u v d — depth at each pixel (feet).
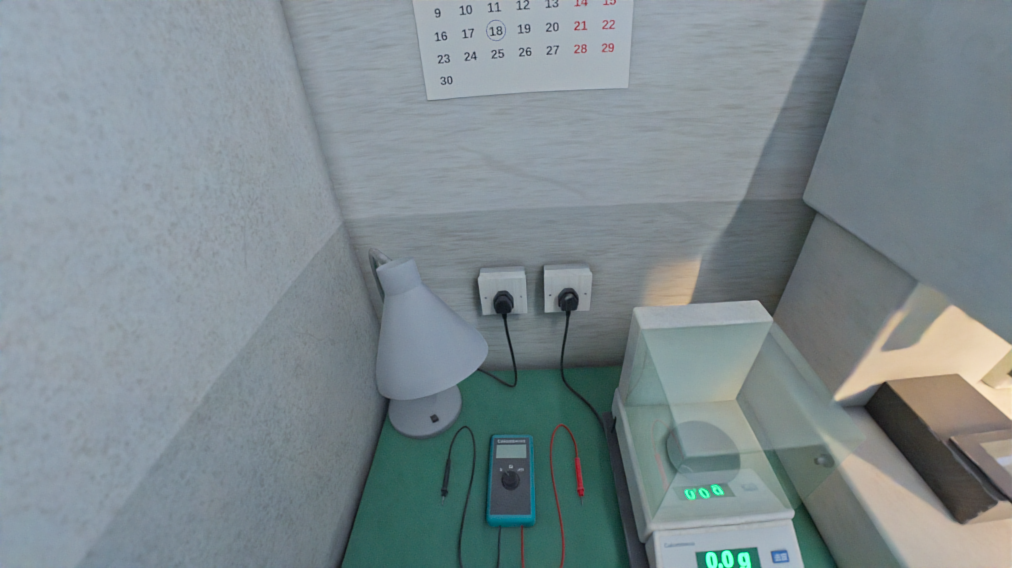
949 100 1.012
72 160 0.728
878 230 1.320
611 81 1.670
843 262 1.642
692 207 2.025
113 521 0.756
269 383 1.401
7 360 0.596
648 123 1.778
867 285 1.505
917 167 1.141
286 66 1.566
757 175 1.899
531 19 1.536
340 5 1.514
